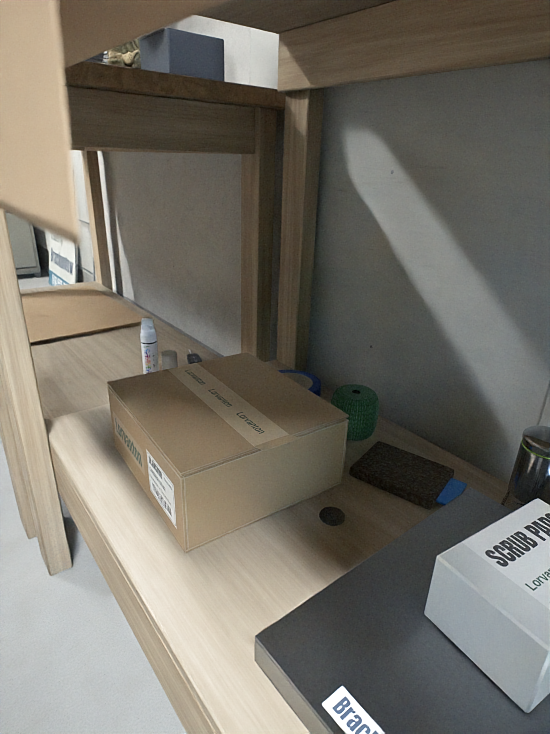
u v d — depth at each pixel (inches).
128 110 29.28
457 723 13.37
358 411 28.06
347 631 15.90
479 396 28.43
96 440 28.22
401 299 31.42
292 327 37.92
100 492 23.89
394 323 32.34
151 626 18.14
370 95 29.76
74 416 30.71
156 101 30.10
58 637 27.62
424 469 25.66
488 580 14.61
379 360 34.20
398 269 31.06
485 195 25.43
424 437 32.49
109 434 28.88
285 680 14.59
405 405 33.20
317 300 38.07
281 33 30.70
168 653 17.00
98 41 7.49
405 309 31.34
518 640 13.34
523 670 13.39
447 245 27.87
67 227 4.50
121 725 23.46
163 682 18.66
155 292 63.62
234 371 27.87
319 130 32.51
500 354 26.78
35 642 27.29
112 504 23.11
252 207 37.46
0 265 23.56
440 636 15.84
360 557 20.54
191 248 52.88
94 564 32.65
